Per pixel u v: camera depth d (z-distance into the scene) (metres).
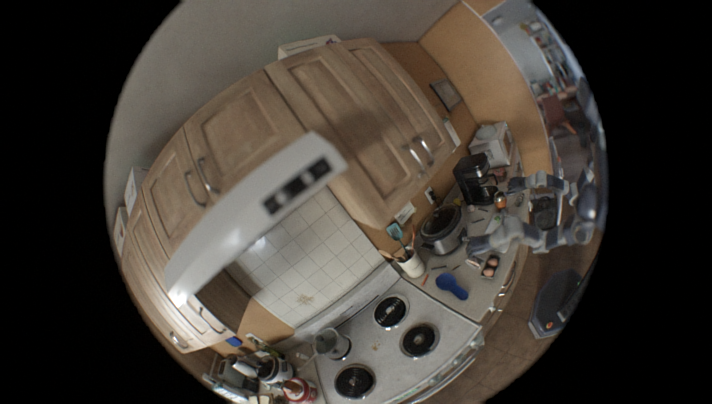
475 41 0.736
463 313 0.375
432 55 1.236
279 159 0.345
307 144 0.361
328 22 0.555
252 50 0.452
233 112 0.373
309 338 0.593
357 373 0.315
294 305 0.659
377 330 0.545
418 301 0.587
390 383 0.221
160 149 0.352
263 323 0.575
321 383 0.279
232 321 0.324
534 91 1.457
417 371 0.236
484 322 0.399
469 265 0.564
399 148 0.560
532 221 0.893
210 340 0.197
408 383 0.193
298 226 0.720
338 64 0.508
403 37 1.051
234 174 0.371
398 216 0.914
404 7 0.587
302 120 0.451
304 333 0.590
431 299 0.549
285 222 0.701
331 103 0.488
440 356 0.255
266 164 0.343
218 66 0.377
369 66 0.561
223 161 0.361
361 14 0.580
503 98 0.919
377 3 0.504
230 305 0.394
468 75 1.090
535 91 1.428
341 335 0.543
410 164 0.572
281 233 0.689
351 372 0.328
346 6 0.469
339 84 0.509
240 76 0.551
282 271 0.667
